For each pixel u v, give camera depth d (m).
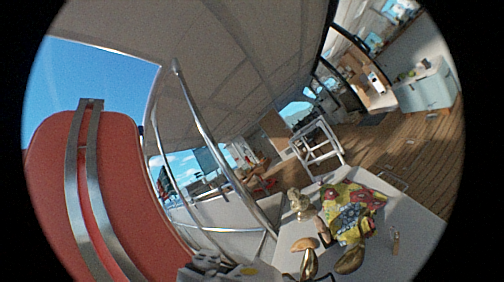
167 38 0.421
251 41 0.868
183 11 0.305
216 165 2.901
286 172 2.309
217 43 0.718
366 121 1.071
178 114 1.253
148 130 1.050
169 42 0.460
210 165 2.680
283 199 0.733
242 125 3.559
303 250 0.137
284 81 2.261
